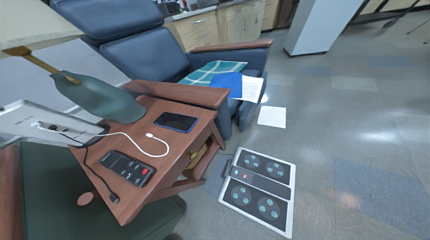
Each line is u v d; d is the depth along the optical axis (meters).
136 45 0.657
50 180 0.340
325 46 1.442
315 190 0.545
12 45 0.140
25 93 0.675
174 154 0.258
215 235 0.506
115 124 0.399
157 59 0.759
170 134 0.306
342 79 1.081
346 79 1.069
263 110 0.998
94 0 0.487
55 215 0.257
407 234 0.408
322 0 1.092
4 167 0.316
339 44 1.639
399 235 0.410
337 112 0.831
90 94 0.266
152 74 0.760
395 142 0.620
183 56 0.931
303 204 0.519
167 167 0.238
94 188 0.393
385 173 0.538
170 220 0.429
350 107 0.839
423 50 1.145
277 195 0.502
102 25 0.520
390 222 0.434
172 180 0.310
